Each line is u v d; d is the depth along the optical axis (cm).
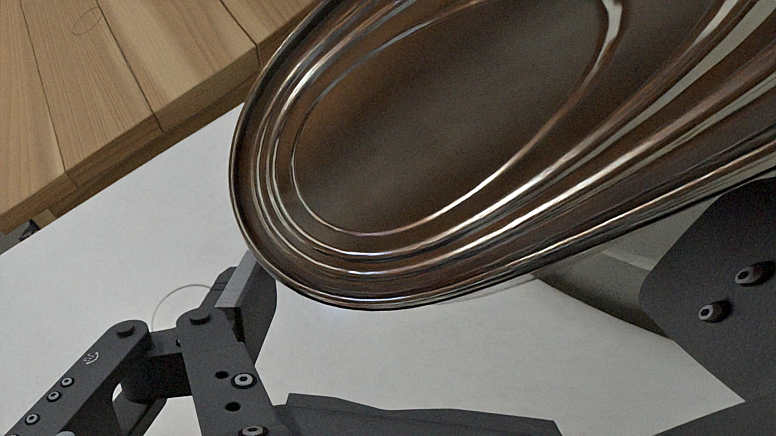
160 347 11.4
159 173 57.2
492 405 31.4
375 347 36.2
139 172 59.2
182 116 64.0
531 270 9.2
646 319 56.9
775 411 5.7
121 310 51.3
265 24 58.2
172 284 49.1
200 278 47.6
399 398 33.9
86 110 71.4
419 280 9.7
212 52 61.4
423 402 33.1
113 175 74.7
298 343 39.6
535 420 6.6
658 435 5.6
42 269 61.4
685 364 30.1
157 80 65.2
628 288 55.8
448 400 32.5
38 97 81.1
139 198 57.2
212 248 48.3
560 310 32.4
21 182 72.7
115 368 10.4
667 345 30.7
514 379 31.6
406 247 9.7
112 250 56.0
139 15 74.9
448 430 6.6
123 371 10.7
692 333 9.7
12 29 99.9
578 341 31.4
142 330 11.4
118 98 68.3
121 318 50.9
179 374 11.4
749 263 9.2
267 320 13.5
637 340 30.9
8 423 53.3
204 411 7.6
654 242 51.9
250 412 7.2
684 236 10.4
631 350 30.7
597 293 58.2
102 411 10.2
